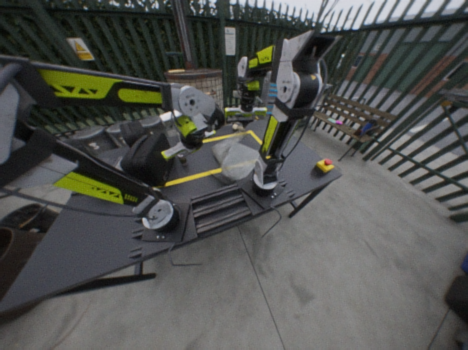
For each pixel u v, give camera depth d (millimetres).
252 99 414
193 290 790
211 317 697
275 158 385
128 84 138
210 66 3144
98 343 592
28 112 121
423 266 864
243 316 704
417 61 1150
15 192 109
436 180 1576
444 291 751
